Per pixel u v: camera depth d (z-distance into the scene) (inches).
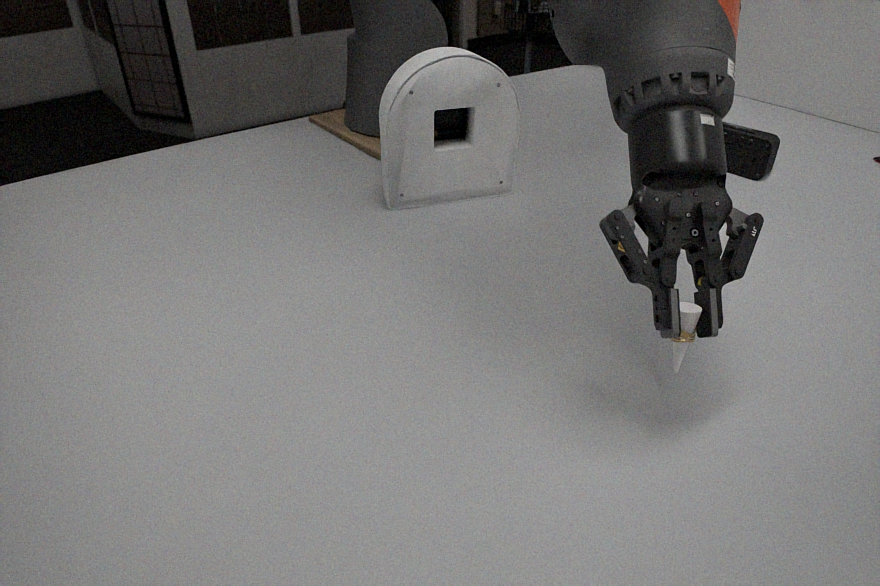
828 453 17.94
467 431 19.09
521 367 21.69
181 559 15.29
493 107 30.75
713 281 17.62
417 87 28.94
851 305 24.72
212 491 17.15
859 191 34.91
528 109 49.04
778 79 49.62
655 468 17.68
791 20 47.00
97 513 16.46
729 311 24.47
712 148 17.19
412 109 29.56
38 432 19.09
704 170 17.25
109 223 32.19
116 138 134.93
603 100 51.33
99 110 155.73
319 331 23.66
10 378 21.37
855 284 26.11
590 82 56.70
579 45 19.24
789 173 37.25
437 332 23.52
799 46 47.23
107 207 33.98
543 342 22.90
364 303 25.28
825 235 30.10
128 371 21.69
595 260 28.10
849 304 24.78
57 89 168.01
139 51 125.71
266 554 15.44
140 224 32.00
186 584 14.70
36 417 19.67
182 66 123.73
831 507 16.27
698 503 16.57
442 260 28.24
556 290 25.96
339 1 138.11
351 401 20.30
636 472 17.57
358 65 41.59
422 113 29.85
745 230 17.91
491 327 23.75
